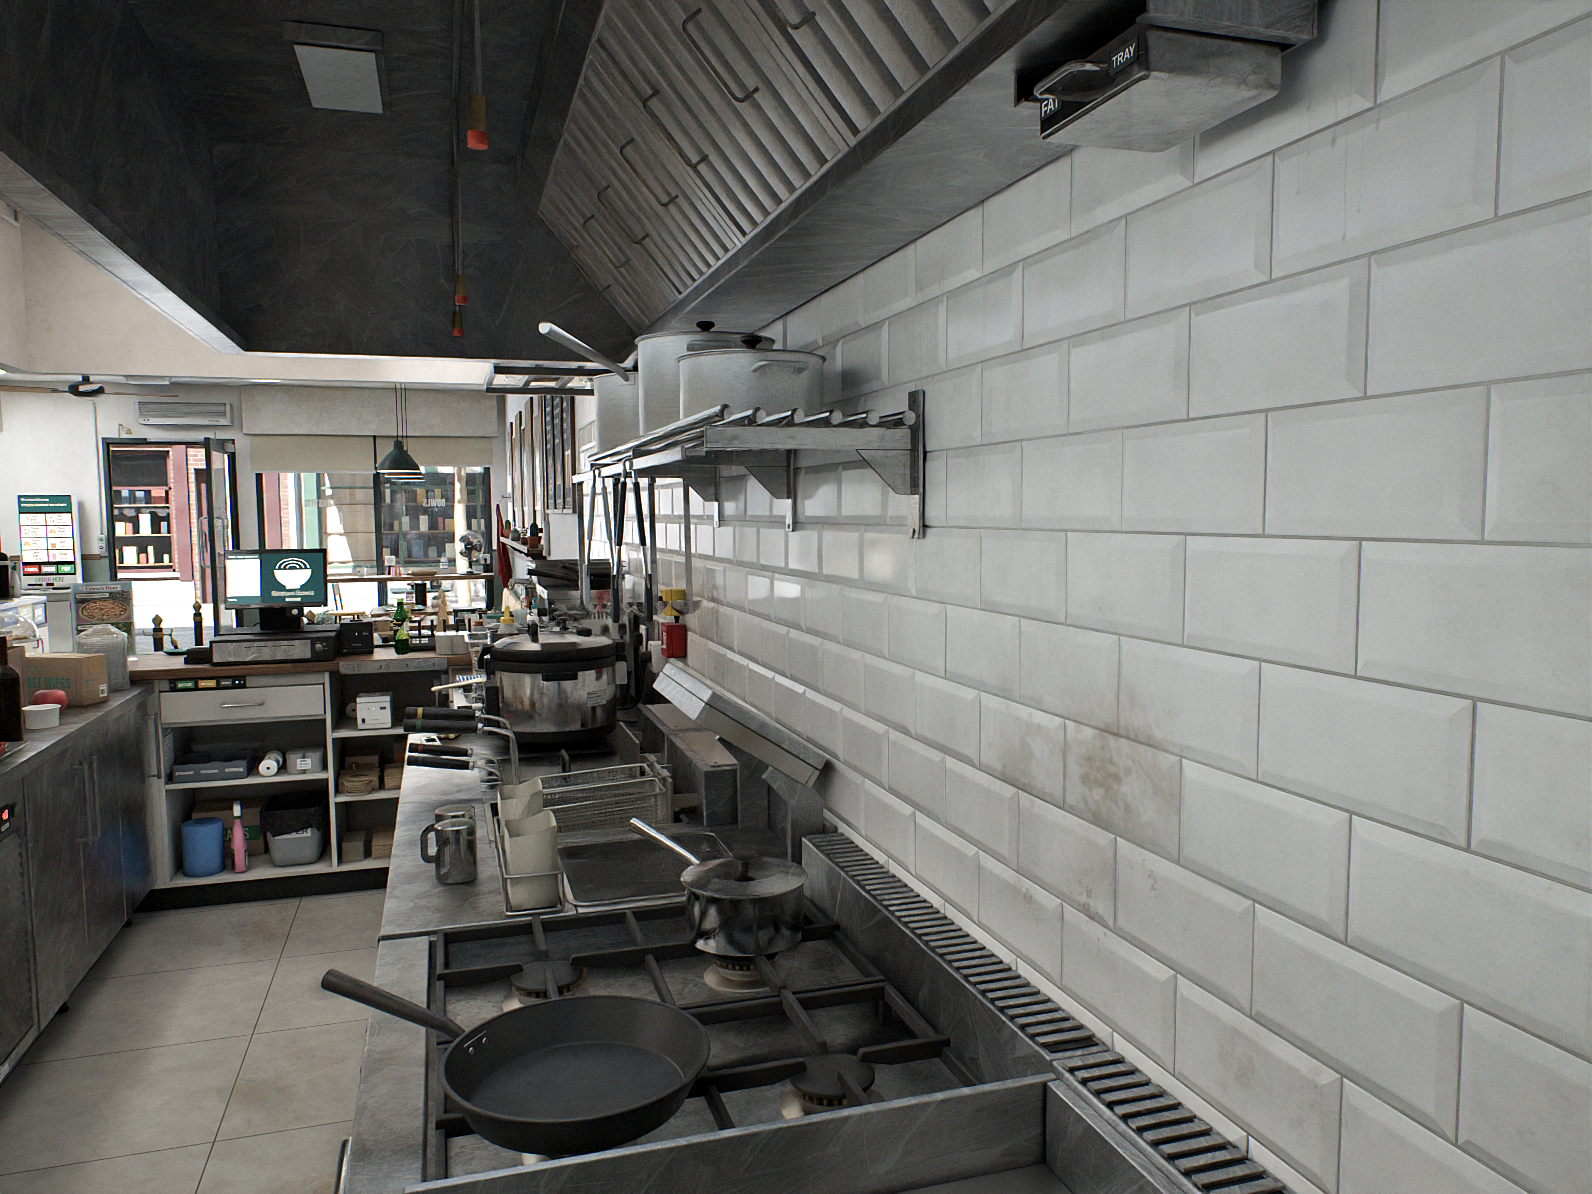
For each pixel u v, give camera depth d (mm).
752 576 2387
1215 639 962
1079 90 869
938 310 1467
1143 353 1045
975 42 944
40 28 1410
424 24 1922
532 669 2974
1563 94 651
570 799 2522
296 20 1903
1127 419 1077
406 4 1846
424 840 1998
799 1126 1013
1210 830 976
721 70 1453
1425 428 750
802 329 2010
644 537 1850
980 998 1249
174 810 4470
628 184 2043
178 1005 3543
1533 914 686
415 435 10503
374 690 5021
